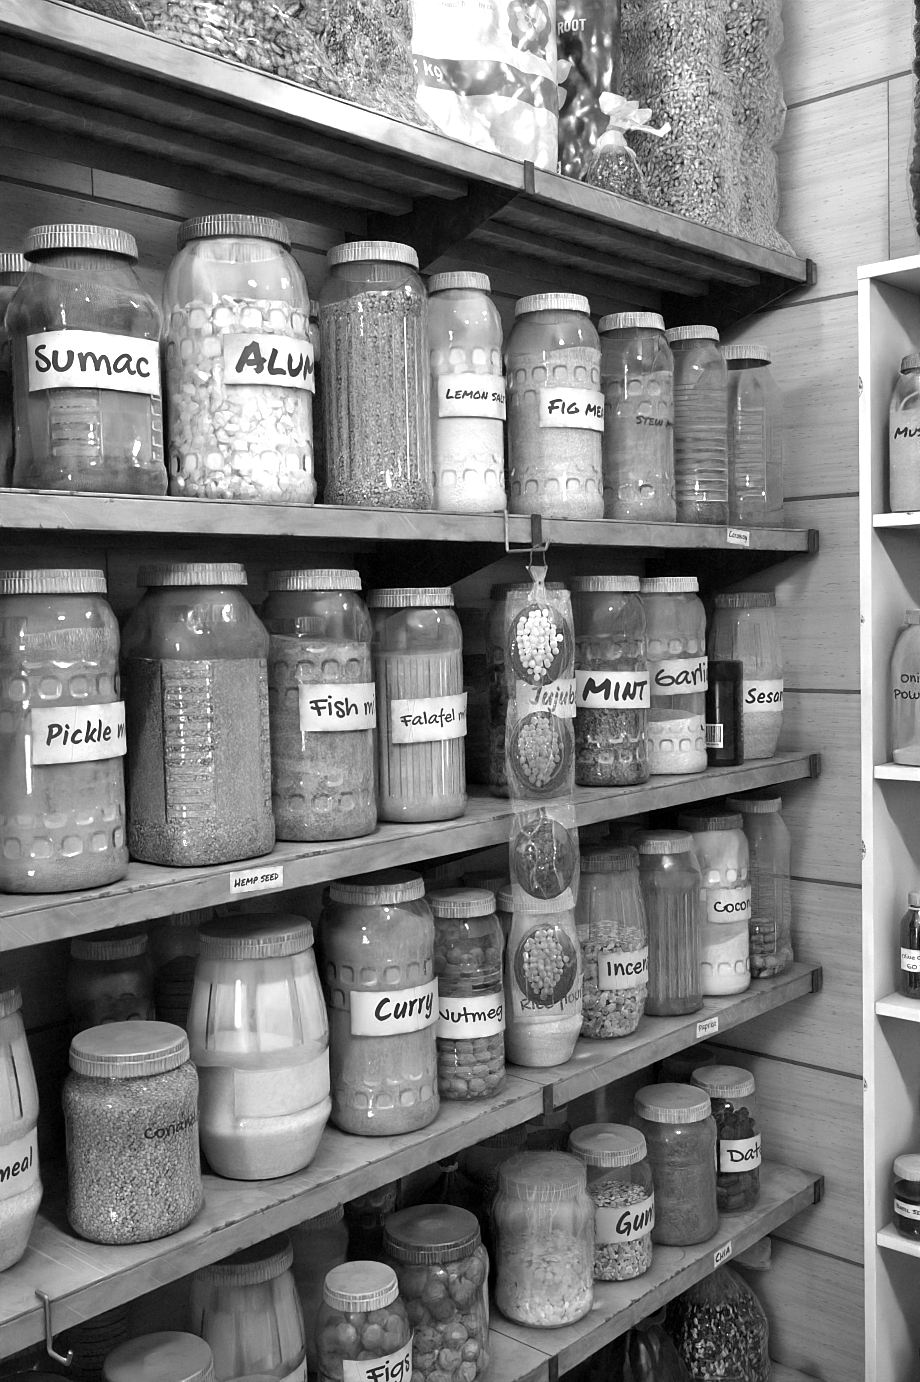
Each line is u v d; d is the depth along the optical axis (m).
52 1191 1.500
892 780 2.057
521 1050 1.859
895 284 2.014
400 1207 2.020
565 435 1.850
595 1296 1.971
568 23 1.993
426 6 1.754
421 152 1.585
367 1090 1.627
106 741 1.312
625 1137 2.056
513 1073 1.844
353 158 1.628
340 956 1.632
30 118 1.521
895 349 2.032
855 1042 2.315
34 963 1.600
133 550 1.686
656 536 1.952
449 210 1.816
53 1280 1.299
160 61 1.320
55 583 1.285
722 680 2.152
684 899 2.071
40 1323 1.256
